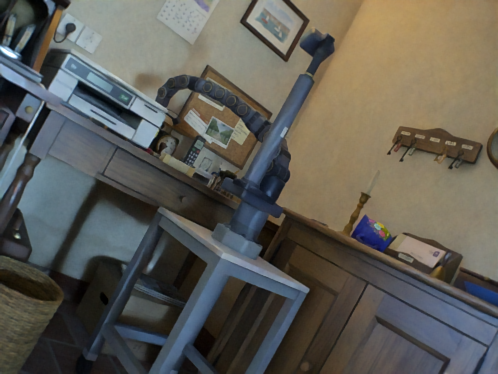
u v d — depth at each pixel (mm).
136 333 1514
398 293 1256
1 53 899
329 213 2096
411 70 2111
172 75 2034
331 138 2292
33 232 1847
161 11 1925
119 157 1433
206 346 2256
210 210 1677
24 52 1505
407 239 1632
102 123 1443
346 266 1417
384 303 1272
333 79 2470
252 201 1376
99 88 1475
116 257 2095
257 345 1535
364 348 1263
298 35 2355
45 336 1551
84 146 1360
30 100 965
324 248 1507
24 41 1468
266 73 2316
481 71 1837
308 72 1391
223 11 2095
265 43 2253
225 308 2297
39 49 1339
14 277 1276
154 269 2226
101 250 2044
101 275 1871
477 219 1596
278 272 1436
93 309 1820
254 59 2255
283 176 1466
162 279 2266
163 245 2222
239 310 1650
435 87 1973
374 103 2188
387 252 1617
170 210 1583
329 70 2525
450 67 1959
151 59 1960
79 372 1421
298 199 2272
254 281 1285
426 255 1543
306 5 2350
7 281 1268
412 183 1855
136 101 1556
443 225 1681
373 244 1520
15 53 1457
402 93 2092
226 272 1215
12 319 1079
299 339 1429
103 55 1839
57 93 1403
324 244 1514
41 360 1381
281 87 2390
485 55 1853
